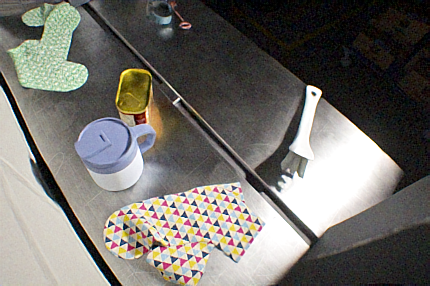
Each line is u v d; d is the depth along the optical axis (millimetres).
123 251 397
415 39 1672
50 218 311
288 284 406
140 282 379
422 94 1568
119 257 393
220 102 584
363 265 297
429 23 1607
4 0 1213
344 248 314
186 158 499
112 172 380
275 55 1931
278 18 2198
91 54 607
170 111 552
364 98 1831
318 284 410
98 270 375
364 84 1913
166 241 406
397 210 261
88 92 548
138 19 697
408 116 1818
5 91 557
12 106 538
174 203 447
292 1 2396
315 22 2258
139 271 388
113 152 374
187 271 384
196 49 664
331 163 539
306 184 505
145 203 441
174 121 540
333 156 549
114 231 411
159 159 490
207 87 602
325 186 509
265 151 532
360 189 516
